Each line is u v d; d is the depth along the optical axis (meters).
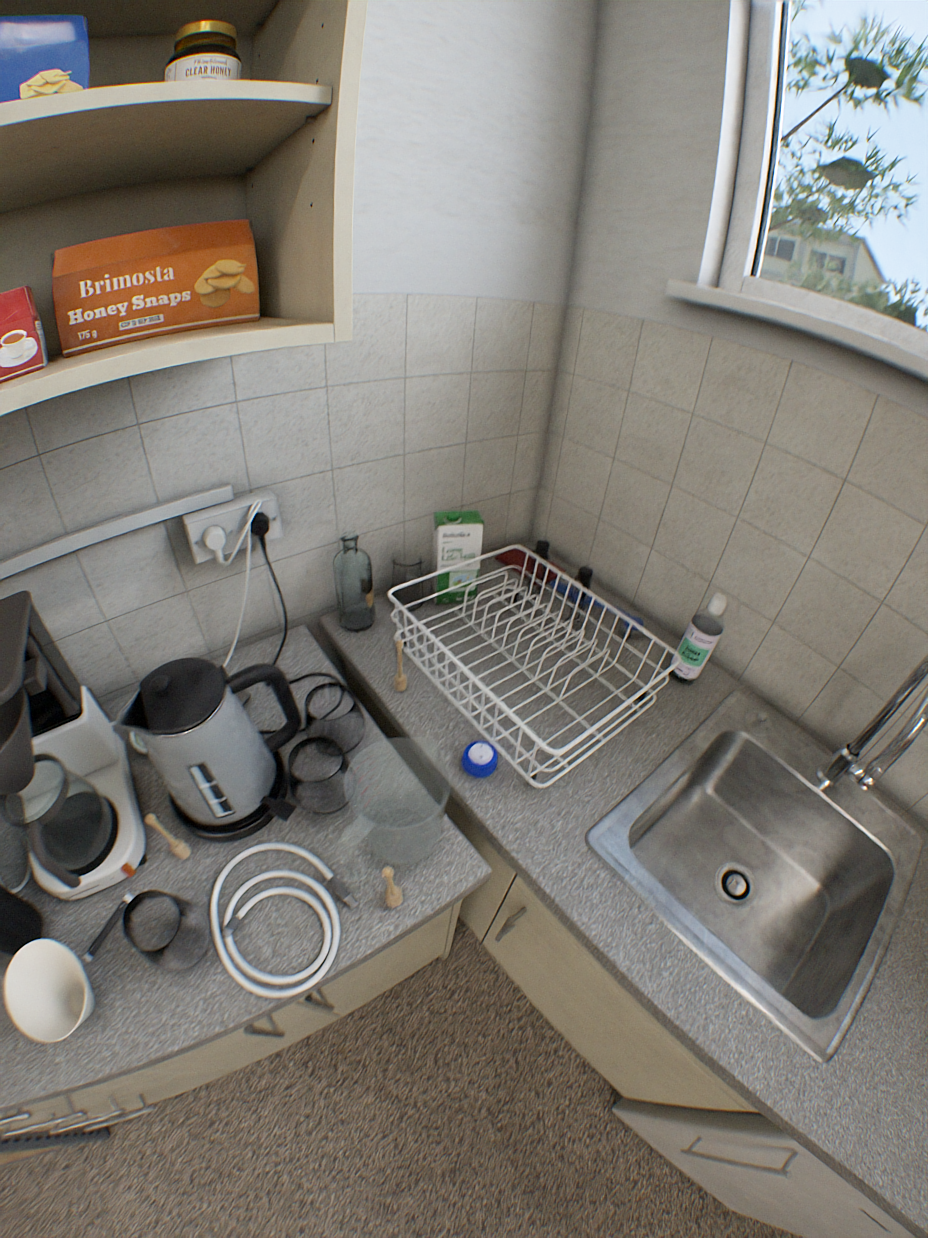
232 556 0.685
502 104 0.505
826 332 0.472
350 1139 0.709
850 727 0.688
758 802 0.752
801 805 0.677
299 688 0.774
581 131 0.604
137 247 0.296
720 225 0.577
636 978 0.444
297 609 0.902
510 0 0.347
